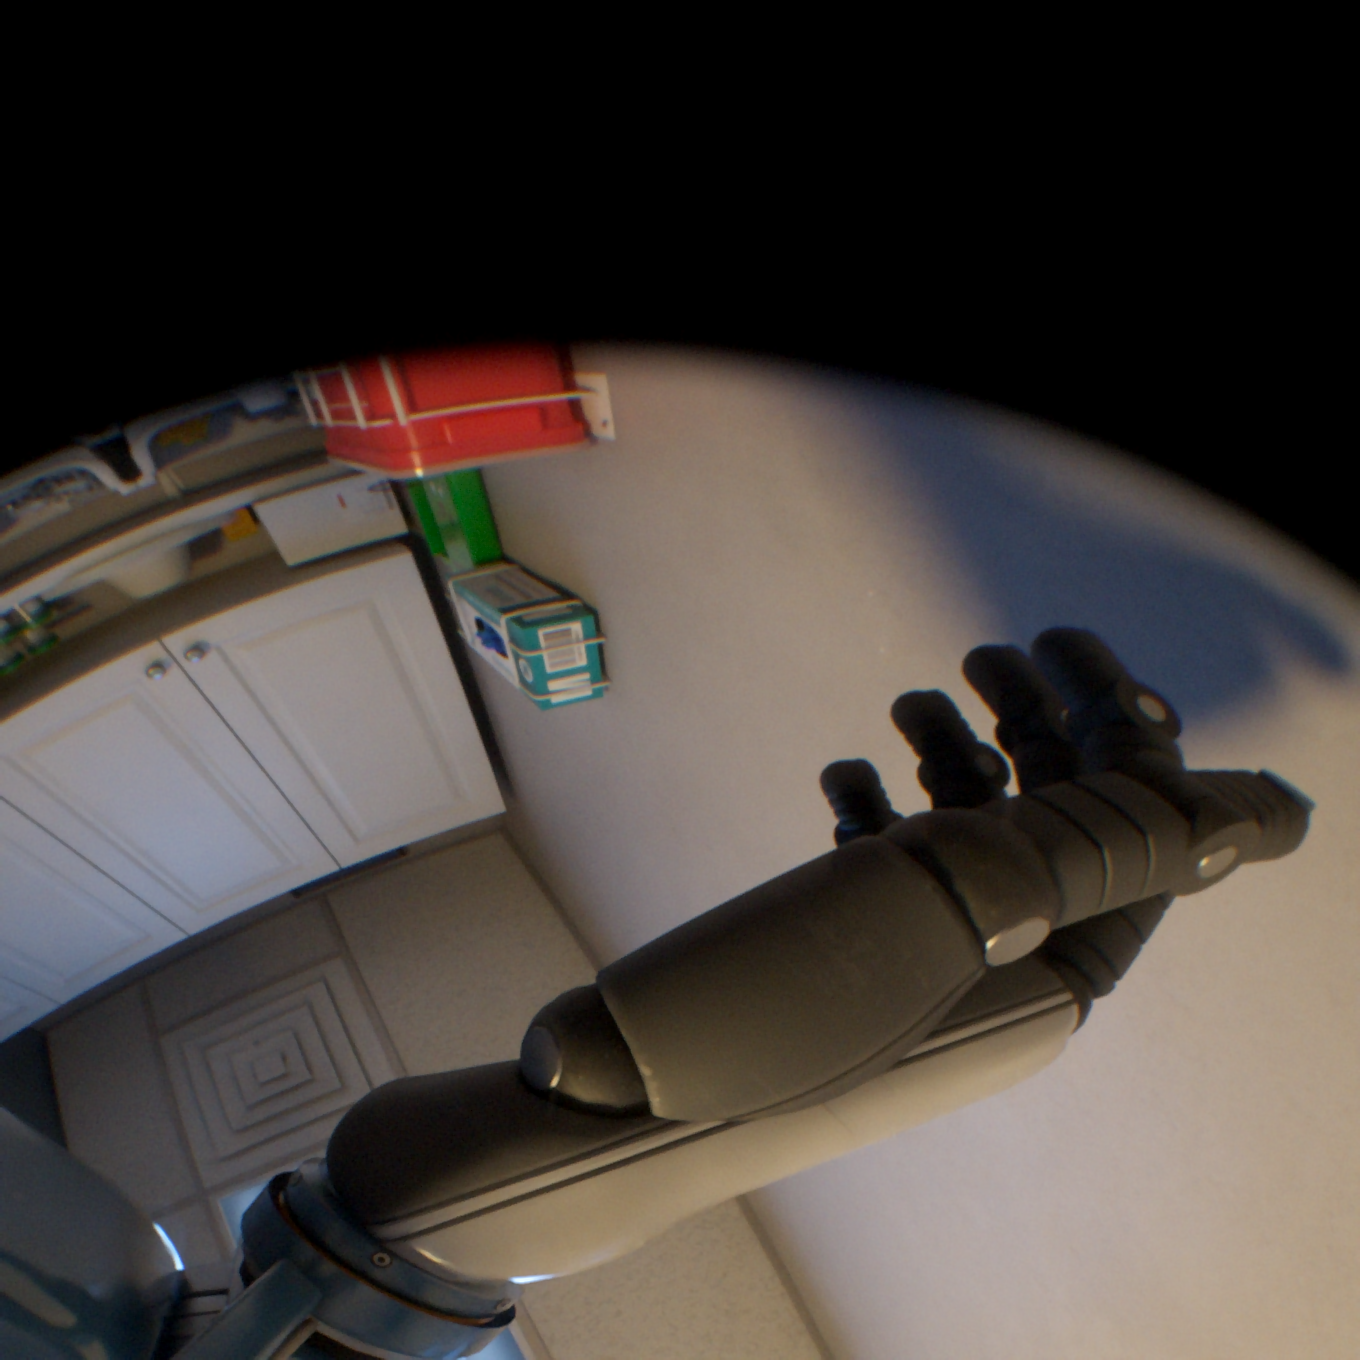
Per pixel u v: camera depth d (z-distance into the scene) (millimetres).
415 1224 118
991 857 75
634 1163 110
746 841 516
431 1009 1631
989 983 100
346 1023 1657
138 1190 1659
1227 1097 224
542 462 225
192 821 980
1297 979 159
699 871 660
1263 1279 243
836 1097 106
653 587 310
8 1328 99
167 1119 1673
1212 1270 278
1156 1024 244
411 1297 130
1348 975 137
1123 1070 282
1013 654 101
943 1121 500
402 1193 116
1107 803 73
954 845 77
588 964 1605
